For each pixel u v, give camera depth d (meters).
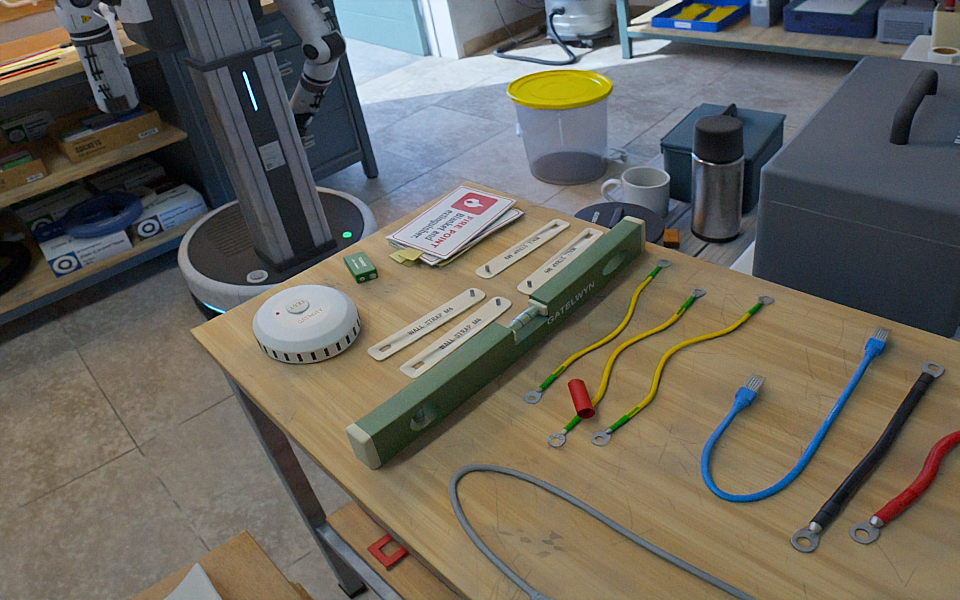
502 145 2.353
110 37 1.415
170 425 1.295
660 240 0.879
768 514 0.338
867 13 2.146
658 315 0.551
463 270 0.685
